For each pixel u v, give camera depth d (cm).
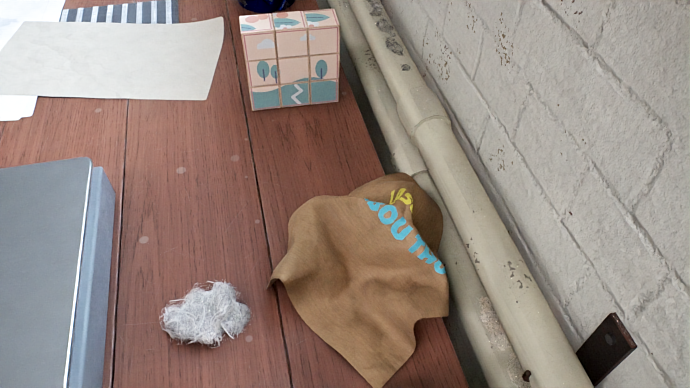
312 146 73.9
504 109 55.7
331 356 53.4
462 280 60.7
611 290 43.1
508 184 57.6
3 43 88.6
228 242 62.5
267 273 59.7
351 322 55.1
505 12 52.2
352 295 57.9
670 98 33.9
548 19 45.4
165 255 61.1
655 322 38.7
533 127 50.7
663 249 36.7
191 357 52.9
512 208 57.6
